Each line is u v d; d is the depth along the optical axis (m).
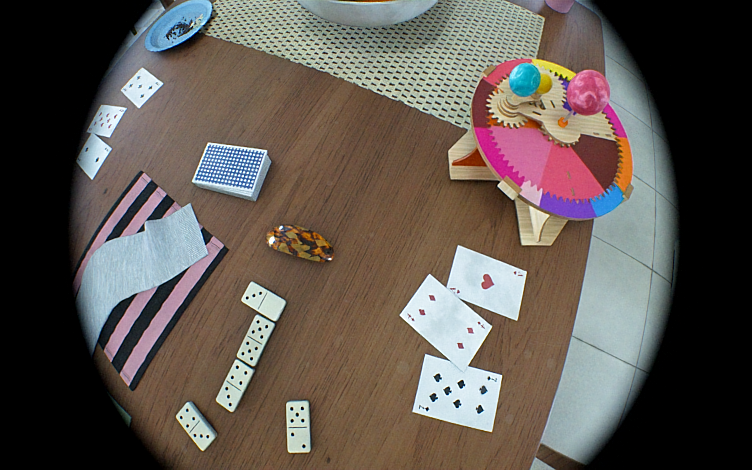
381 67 0.405
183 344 0.284
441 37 0.429
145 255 0.310
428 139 0.368
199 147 0.363
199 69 0.411
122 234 0.322
